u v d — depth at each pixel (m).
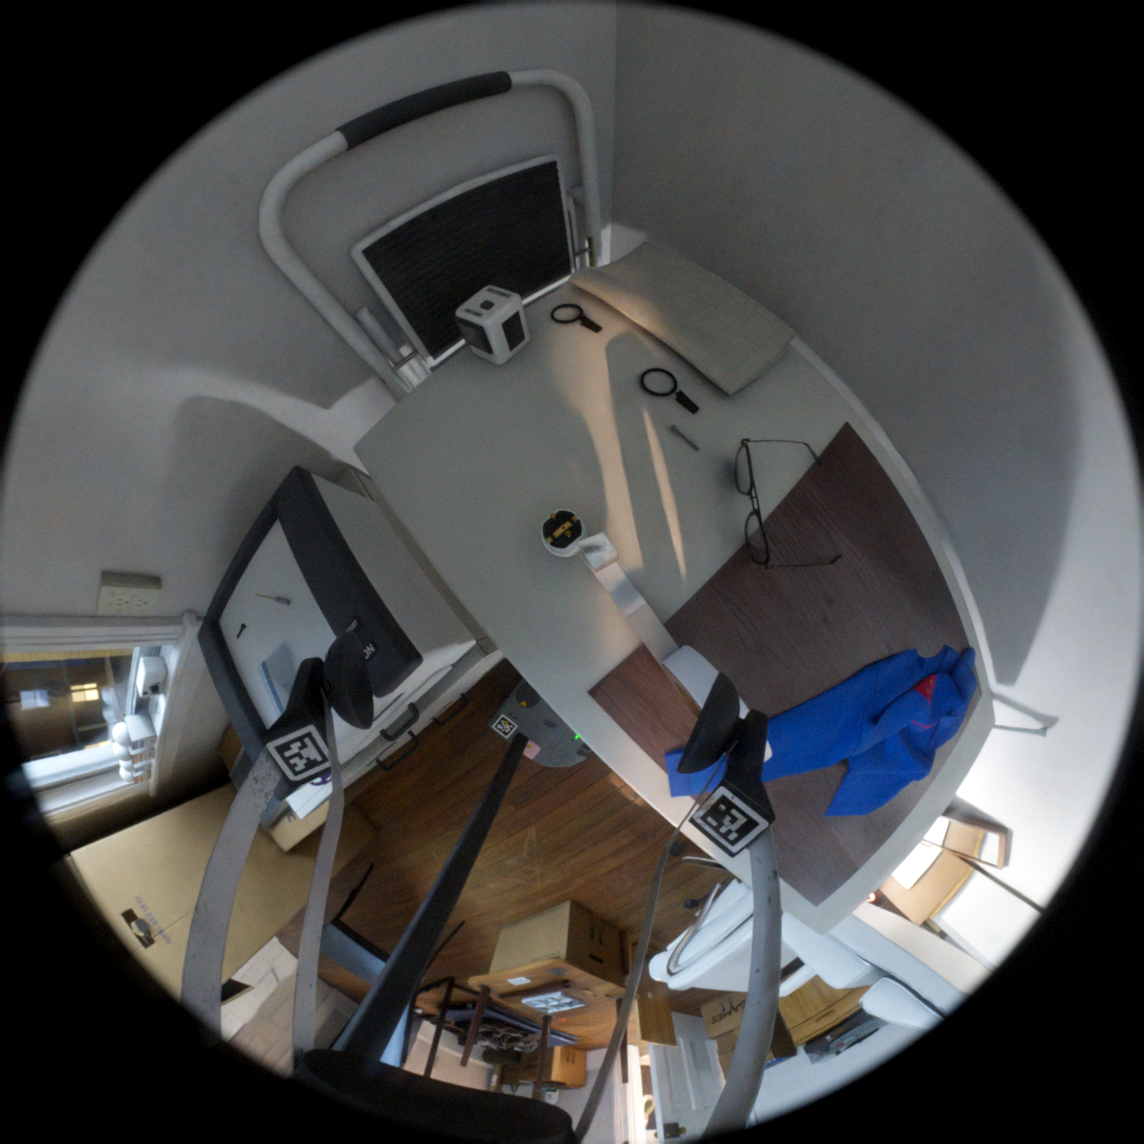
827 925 0.238
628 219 0.347
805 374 0.322
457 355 0.350
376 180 0.137
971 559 0.260
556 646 0.313
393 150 0.112
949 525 0.280
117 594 0.167
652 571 0.314
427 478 0.336
